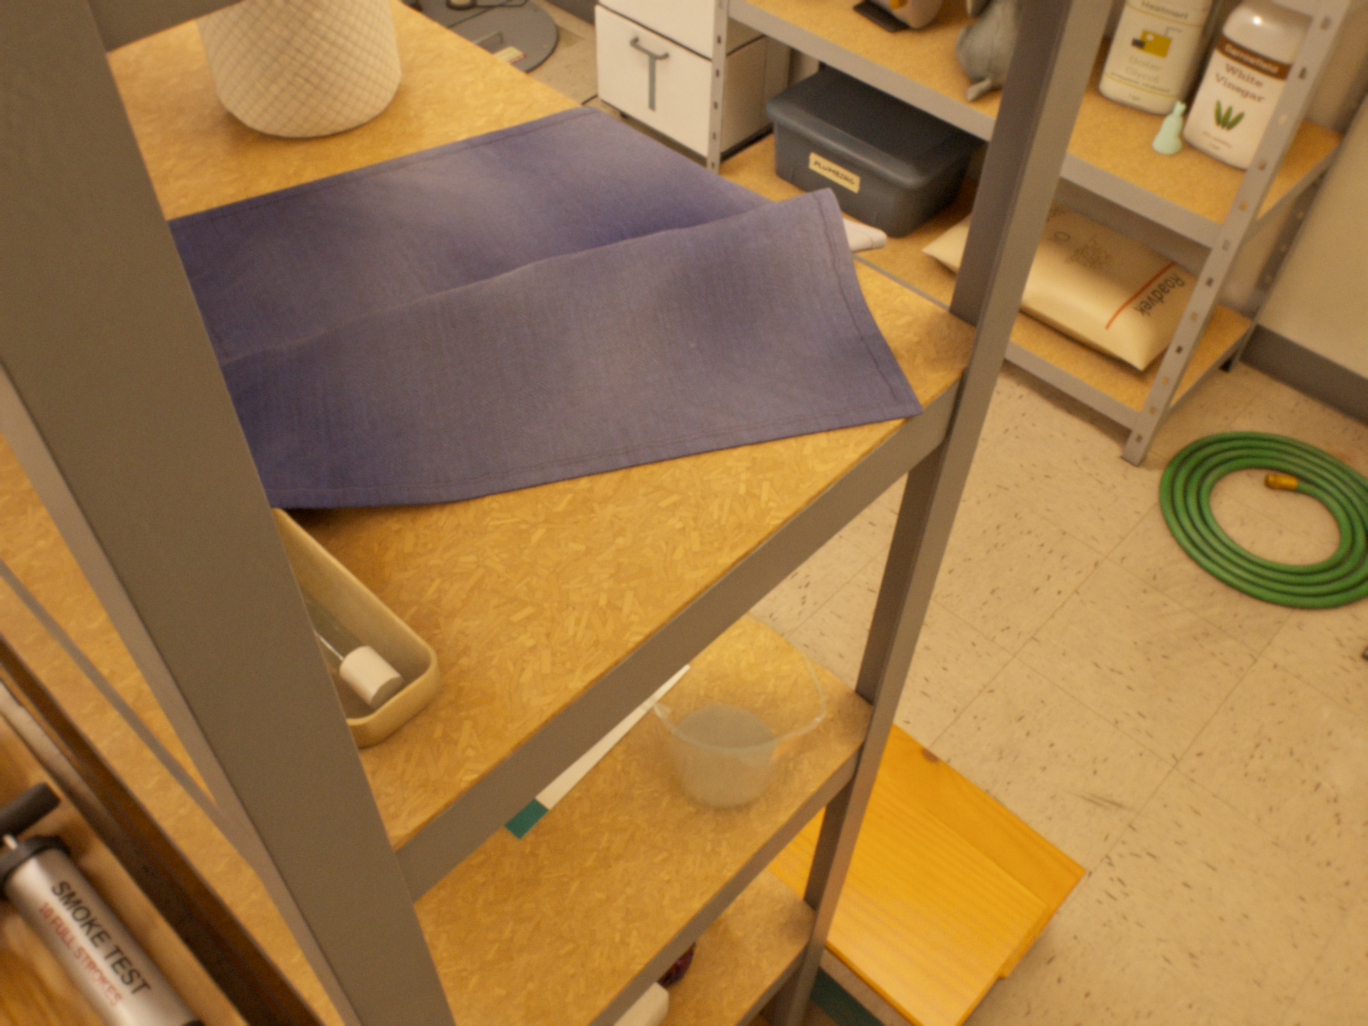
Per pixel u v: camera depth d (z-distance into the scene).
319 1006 0.772
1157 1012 1.686
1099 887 1.804
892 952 1.309
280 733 0.344
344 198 0.698
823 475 0.568
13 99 0.195
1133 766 1.938
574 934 0.807
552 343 0.605
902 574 0.811
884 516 2.269
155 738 0.473
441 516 0.545
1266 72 1.949
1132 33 2.109
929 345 0.629
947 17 2.400
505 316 0.608
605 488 0.559
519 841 0.849
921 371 0.616
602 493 0.557
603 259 0.636
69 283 0.220
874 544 2.224
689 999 1.173
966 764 1.932
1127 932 1.760
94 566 0.284
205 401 0.258
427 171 0.717
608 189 0.710
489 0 3.500
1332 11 1.674
